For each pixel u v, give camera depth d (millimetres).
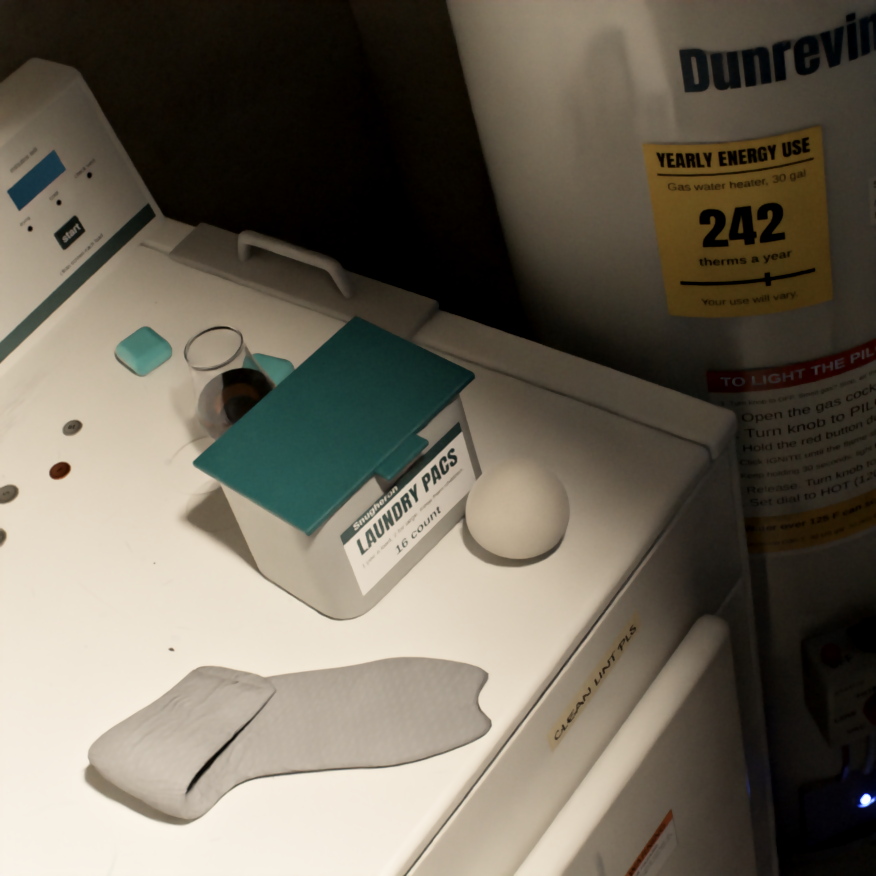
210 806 1084
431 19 1961
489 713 1098
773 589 1549
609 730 1241
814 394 1364
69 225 1460
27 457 1358
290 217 2071
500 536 1140
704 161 1195
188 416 1352
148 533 1272
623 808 1223
